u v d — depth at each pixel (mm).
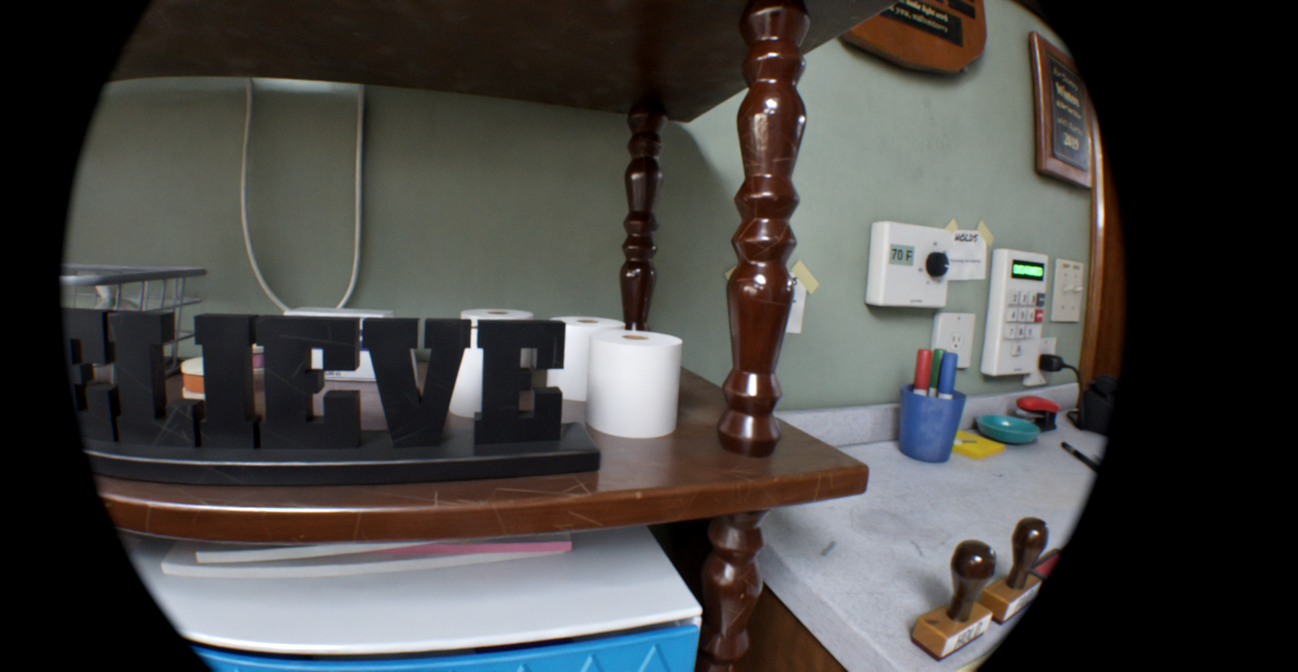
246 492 182
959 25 587
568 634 222
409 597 236
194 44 306
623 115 503
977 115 641
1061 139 671
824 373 599
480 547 271
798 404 593
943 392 538
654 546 300
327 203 437
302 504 180
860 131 584
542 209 490
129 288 393
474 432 232
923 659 234
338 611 218
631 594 252
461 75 390
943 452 533
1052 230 713
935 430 531
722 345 557
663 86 395
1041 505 407
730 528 265
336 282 445
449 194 465
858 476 248
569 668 219
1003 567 315
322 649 192
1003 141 661
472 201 471
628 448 265
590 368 300
